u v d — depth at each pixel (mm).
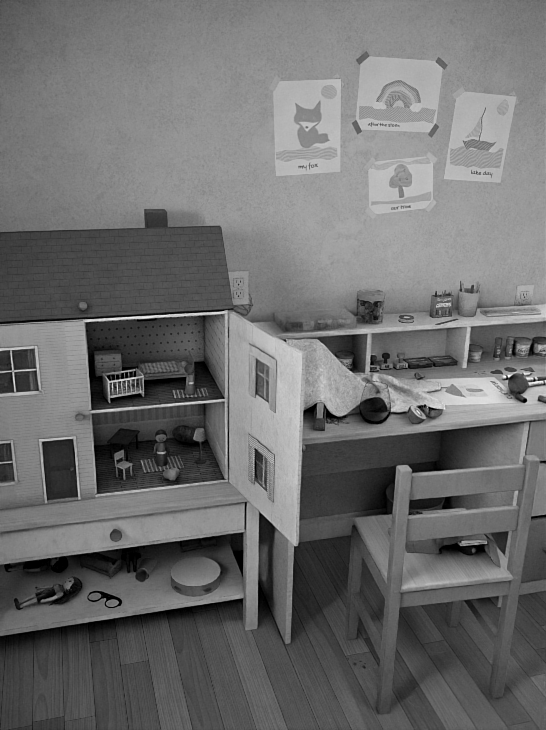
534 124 2612
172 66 2246
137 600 2391
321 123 2418
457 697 2214
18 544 2148
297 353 1854
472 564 2104
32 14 2106
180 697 2193
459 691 2236
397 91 2447
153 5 2177
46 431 2122
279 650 2380
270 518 2127
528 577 2586
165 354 2488
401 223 2607
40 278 2054
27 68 2148
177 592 2432
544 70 2555
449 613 2483
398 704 2185
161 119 2288
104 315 2059
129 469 2384
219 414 2342
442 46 2436
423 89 2467
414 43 2410
